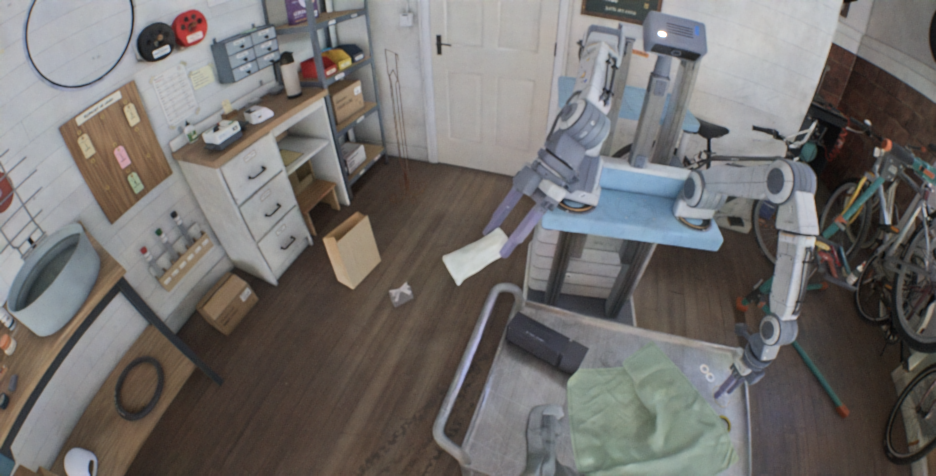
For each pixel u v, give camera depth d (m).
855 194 1.394
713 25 1.559
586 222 0.907
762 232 2.326
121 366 1.164
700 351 0.788
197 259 1.650
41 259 0.695
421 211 2.450
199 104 1.502
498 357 0.797
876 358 1.352
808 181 0.478
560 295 1.640
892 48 1.612
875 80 1.968
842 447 1.023
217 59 1.480
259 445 1.221
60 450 0.708
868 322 1.481
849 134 2.506
